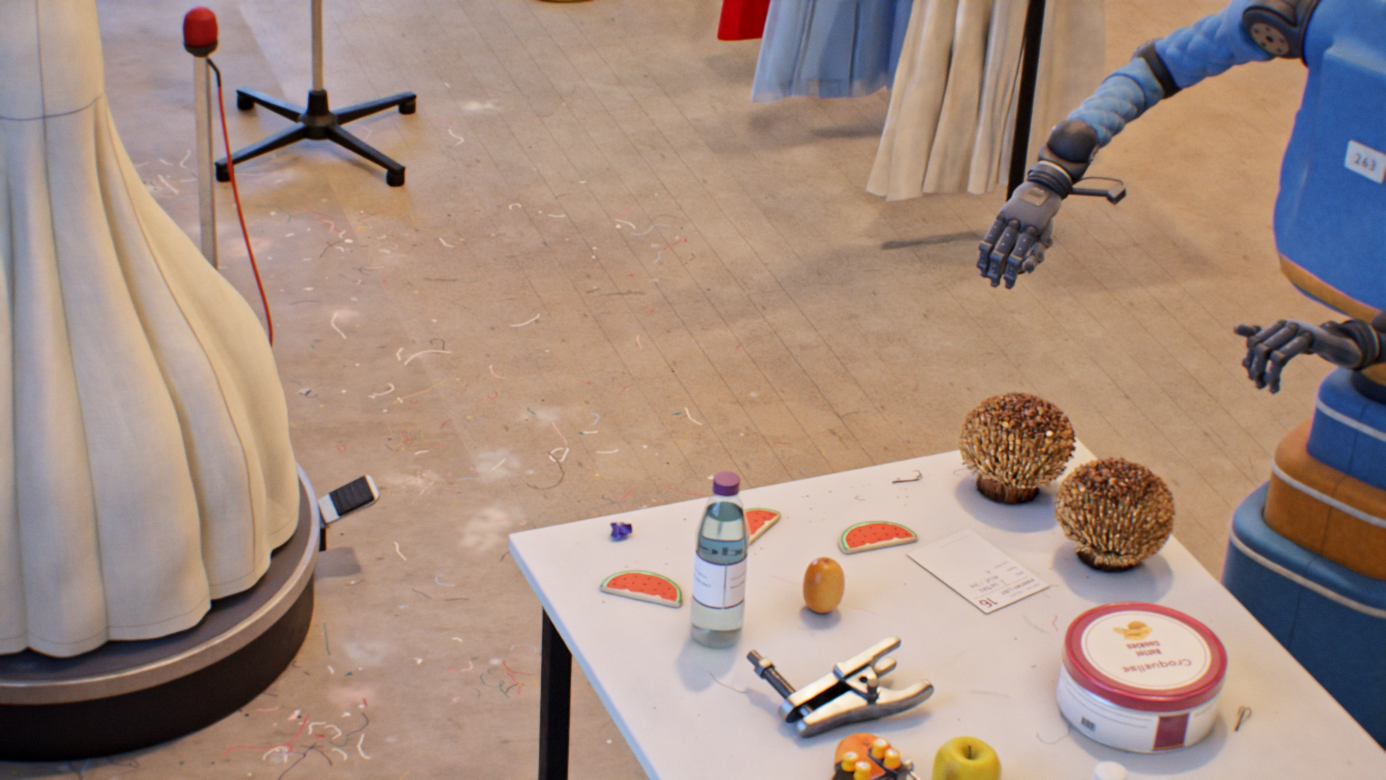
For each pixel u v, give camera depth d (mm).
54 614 3805
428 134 5893
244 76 6122
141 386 3768
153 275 3812
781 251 5487
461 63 6246
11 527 3758
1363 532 3703
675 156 5859
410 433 4787
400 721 4053
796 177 5798
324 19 6441
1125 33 6637
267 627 4027
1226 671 3031
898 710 2911
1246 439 4923
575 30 6455
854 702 2895
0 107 3614
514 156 5817
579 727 4065
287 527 4142
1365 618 3711
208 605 3957
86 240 3721
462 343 5083
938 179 5425
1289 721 2953
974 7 5251
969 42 5287
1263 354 3185
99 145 3730
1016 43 5328
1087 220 5692
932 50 5266
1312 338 3186
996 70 5346
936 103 5336
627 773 3973
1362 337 3234
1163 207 5770
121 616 3865
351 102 6023
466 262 5372
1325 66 3475
